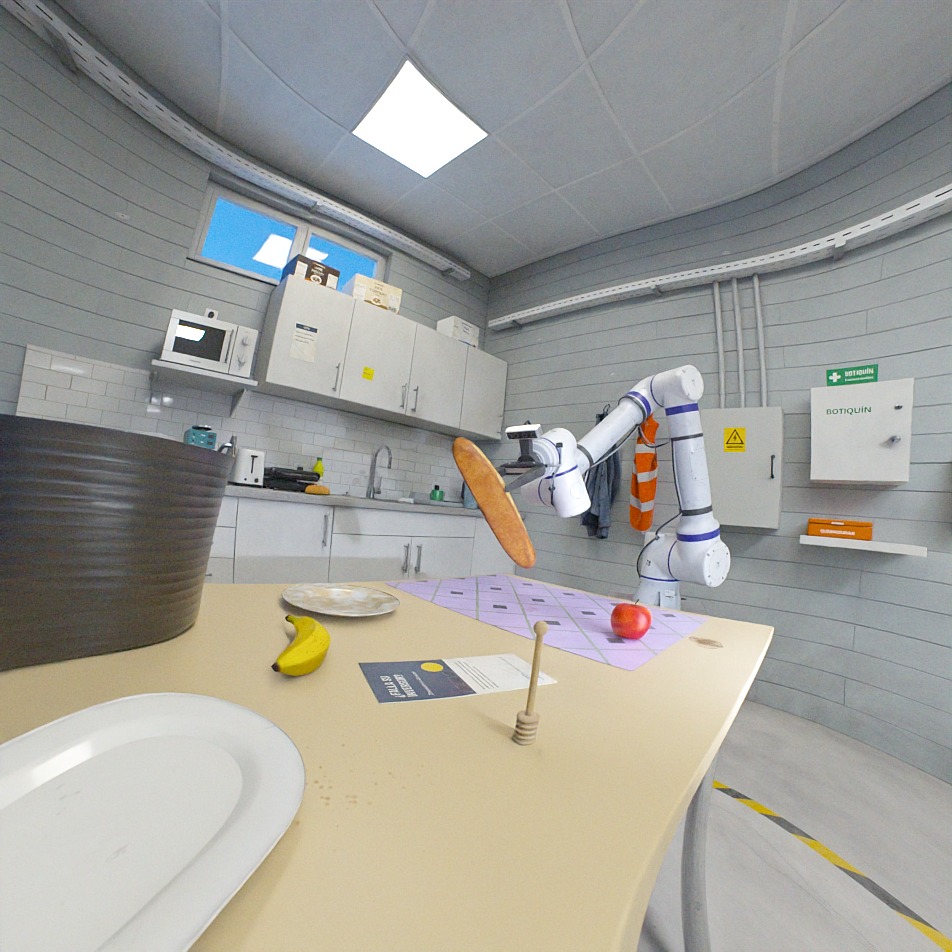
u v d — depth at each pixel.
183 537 0.390
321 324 2.237
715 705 0.372
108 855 0.162
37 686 0.273
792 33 1.399
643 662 0.517
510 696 0.407
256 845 0.157
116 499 0.314
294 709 0.319
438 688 0.409
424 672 0.447
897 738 1.414
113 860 0.160
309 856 0.169
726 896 0.816
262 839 0.160
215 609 0.536
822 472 1.573
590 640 0.616
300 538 1.955
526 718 0.312
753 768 1.235
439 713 0.356
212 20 1.515
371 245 2.806
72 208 1.588
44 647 0.294
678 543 1.331
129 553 0.330
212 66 1.649
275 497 1.825
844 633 1.531
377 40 1.471
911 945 0.856
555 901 0.159
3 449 0.264
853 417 1.492
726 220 2.087
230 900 0.150
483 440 3.486
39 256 1.527
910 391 1.377
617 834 0.199
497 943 0.143
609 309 2.712
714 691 0.409
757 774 1.204
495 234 2.933
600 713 0.370
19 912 0.151
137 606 0.343
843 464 1.508
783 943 0.774
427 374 2.787
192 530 0.404
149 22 1.578
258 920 0.144
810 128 1.653
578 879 0.170
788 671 1.670
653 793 0.236
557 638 0.619
